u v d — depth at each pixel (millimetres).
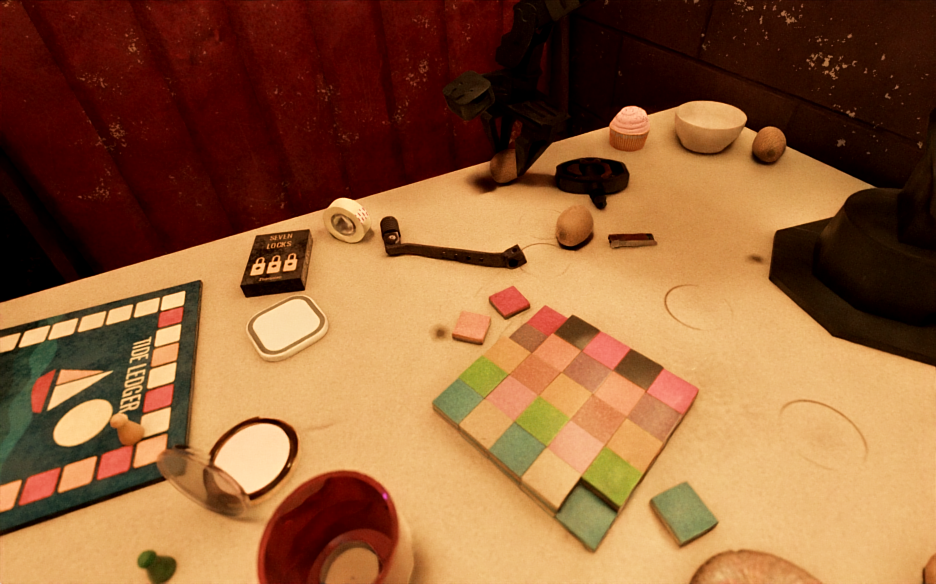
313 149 1040
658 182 688
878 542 334
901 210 472
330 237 623
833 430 397
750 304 505
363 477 384
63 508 368
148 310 526
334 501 370
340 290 547
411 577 330
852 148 684
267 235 599
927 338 451
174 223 999
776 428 400
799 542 336
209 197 1006
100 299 553
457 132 1188
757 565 311
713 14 810
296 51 917
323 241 617
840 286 493
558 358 442
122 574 339
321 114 1008
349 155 1093
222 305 537
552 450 376
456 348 478
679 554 334
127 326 509
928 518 344
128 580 336
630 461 367
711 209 634
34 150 822
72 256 932
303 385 452
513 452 375
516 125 1247
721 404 419
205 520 364
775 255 547
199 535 356
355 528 355
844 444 387
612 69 1070
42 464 396
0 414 434
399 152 1148
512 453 375
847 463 376
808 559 328
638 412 397
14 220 991
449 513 360
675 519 341
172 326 506
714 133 704
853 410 409
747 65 785
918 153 616
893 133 634
